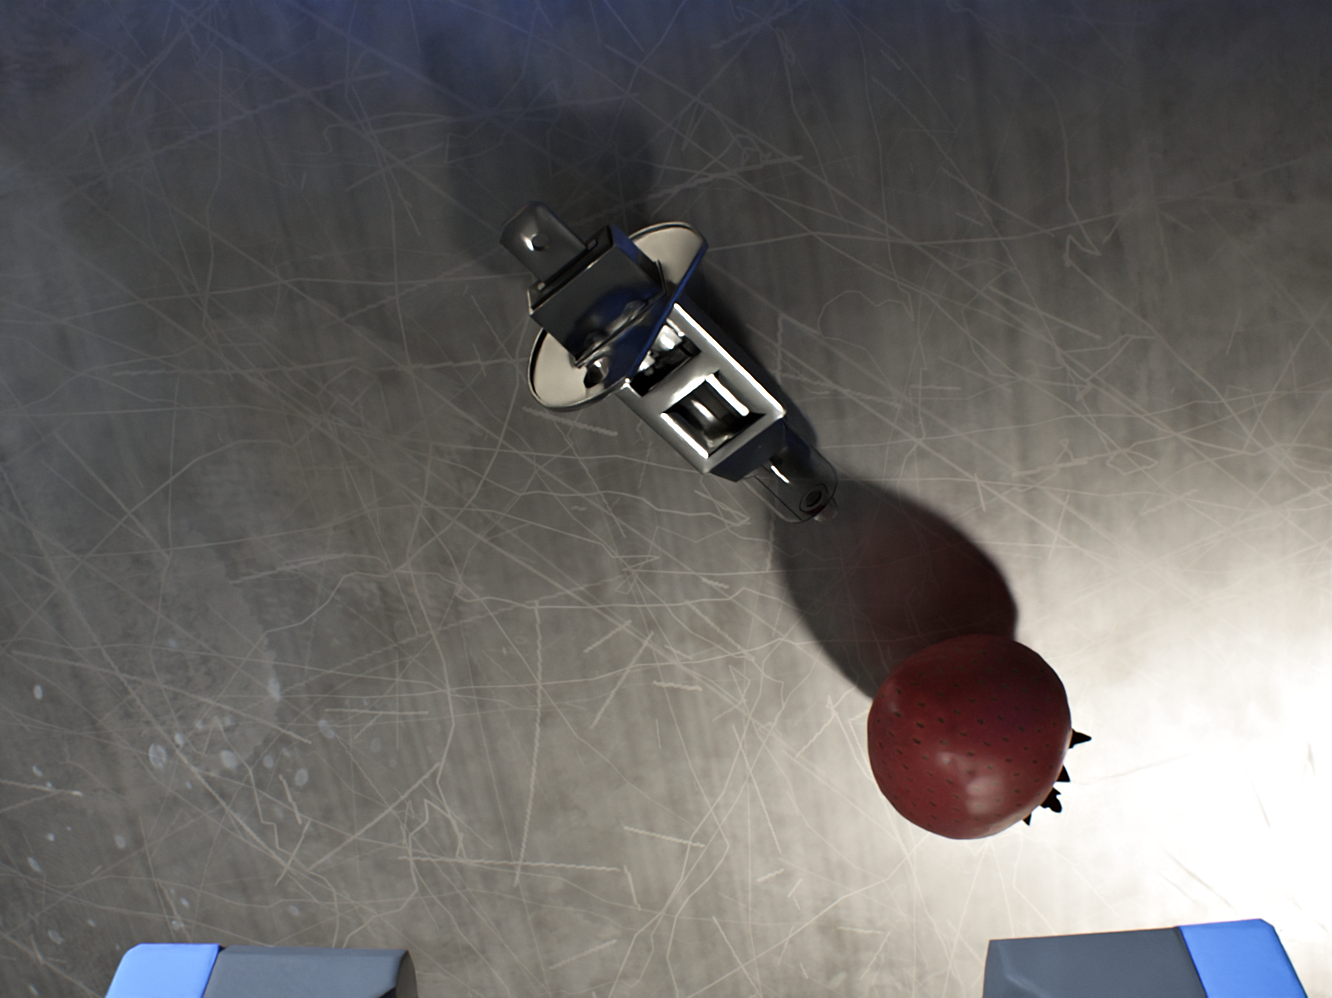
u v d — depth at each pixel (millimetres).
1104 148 207
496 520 232
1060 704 220
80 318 224
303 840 255
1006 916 253
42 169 216
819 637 236
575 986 263
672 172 212
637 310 203
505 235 199
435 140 212
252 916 261
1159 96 204
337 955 98
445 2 205
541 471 229
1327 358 216
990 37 203
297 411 227
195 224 218
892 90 206
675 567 233
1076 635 234
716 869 253
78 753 251
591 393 200
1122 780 243
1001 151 208
